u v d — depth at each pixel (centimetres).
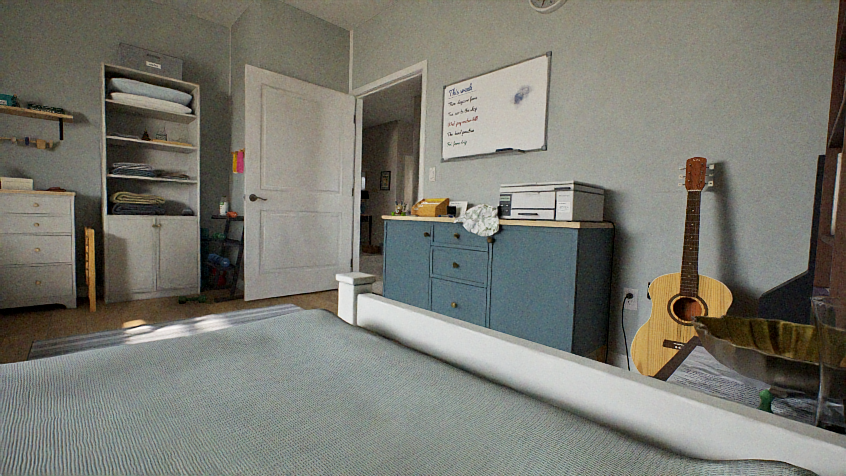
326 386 41.5
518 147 238.5
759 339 59.4
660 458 28.6
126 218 301.9
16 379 38.6
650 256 185.6
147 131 340.3
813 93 143.8
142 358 45.2
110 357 44.6
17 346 203.4
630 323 192.8
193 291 341.6
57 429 32.0
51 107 285.0
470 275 213.1
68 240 276.9
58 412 34.6
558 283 174.2
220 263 318.5
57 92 300.1
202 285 364.9
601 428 32.3
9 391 36.8
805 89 145.4
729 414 32.1
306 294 355.0
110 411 35.0
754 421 30.9
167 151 351.9
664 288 153.1
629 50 191.2
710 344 51.0
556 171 221.2
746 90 158.1
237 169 353.8
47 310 274.1
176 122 355.3
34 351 195.8
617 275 197.1
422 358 46.8
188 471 27.4
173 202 357.8
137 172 311.7
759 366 45.3
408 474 27.8
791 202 148.7
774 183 152.2
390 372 43.2
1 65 278.5
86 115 312.9
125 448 29.8
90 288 271.5
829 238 80.6
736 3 160.1
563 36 216.8
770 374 44.8
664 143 180.4
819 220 119.9
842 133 99.8
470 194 269.8
